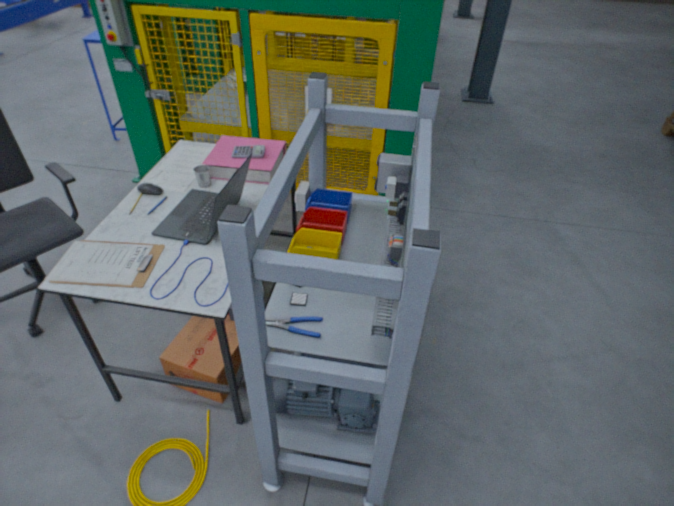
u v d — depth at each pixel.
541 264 2.769
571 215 3.177
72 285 1.521
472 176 3.553
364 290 0.979
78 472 1.761
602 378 2.150
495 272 2.704
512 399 2.052
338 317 1.343
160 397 2.017
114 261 1.612
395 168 1.552
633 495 1.745
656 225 3.110
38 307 2.289
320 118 1.615
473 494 1.734
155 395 2.024
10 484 1.721
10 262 2.010
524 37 6.631
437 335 2.325
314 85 1.561
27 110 4.291
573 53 6.090
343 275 0.962
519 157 3.811
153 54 2.746
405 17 2.360
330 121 1.645
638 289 2.621
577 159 3.809
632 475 1.803
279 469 1.678
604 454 1.866
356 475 1.563
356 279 0.963
